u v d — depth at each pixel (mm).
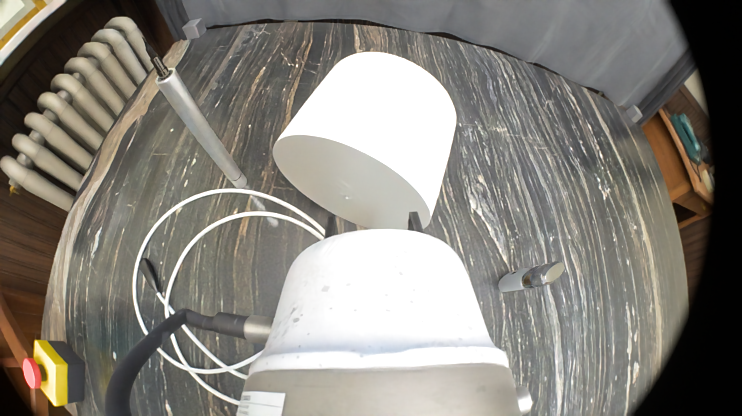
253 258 227
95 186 269
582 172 263
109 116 479
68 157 373
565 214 234
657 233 191
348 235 85
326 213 248
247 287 213
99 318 180
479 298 200
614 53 266
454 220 240
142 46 521
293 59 371
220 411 150
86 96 382
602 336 146
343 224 242
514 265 212
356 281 65
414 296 58
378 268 67
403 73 157
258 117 312
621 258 190
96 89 415
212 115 318
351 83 155
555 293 189
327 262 75
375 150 128
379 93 146
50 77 351
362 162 137
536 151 281
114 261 218
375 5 399
